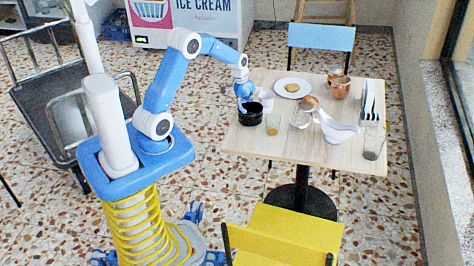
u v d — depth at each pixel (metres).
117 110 1.432
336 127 1.930
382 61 3.813
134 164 1.593
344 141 1.927
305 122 1.966
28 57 4.227
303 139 1.953
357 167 1.799
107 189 1.524
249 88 1.916
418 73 2.825
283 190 2.686
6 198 2.790
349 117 2.057
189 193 2.732
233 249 2.393
